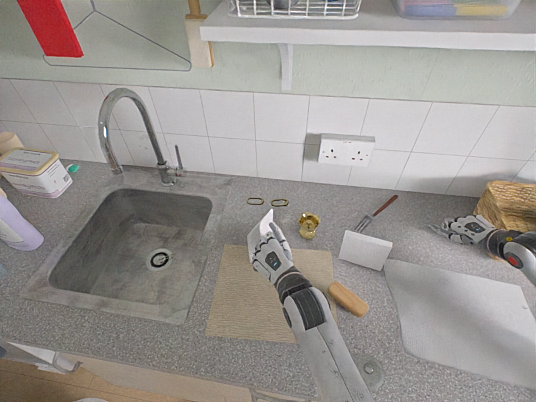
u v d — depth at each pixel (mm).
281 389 574
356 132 810
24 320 681
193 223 1045
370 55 668
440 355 603
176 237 1039
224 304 690
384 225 842
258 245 683
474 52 630
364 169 898
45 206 930
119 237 1032
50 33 666
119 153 1024
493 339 625
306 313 482
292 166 937
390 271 740
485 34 407
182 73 775
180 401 1330
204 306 693
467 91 690
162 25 696
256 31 452
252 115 825
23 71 853
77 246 850
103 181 1004
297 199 922
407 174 885
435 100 717
